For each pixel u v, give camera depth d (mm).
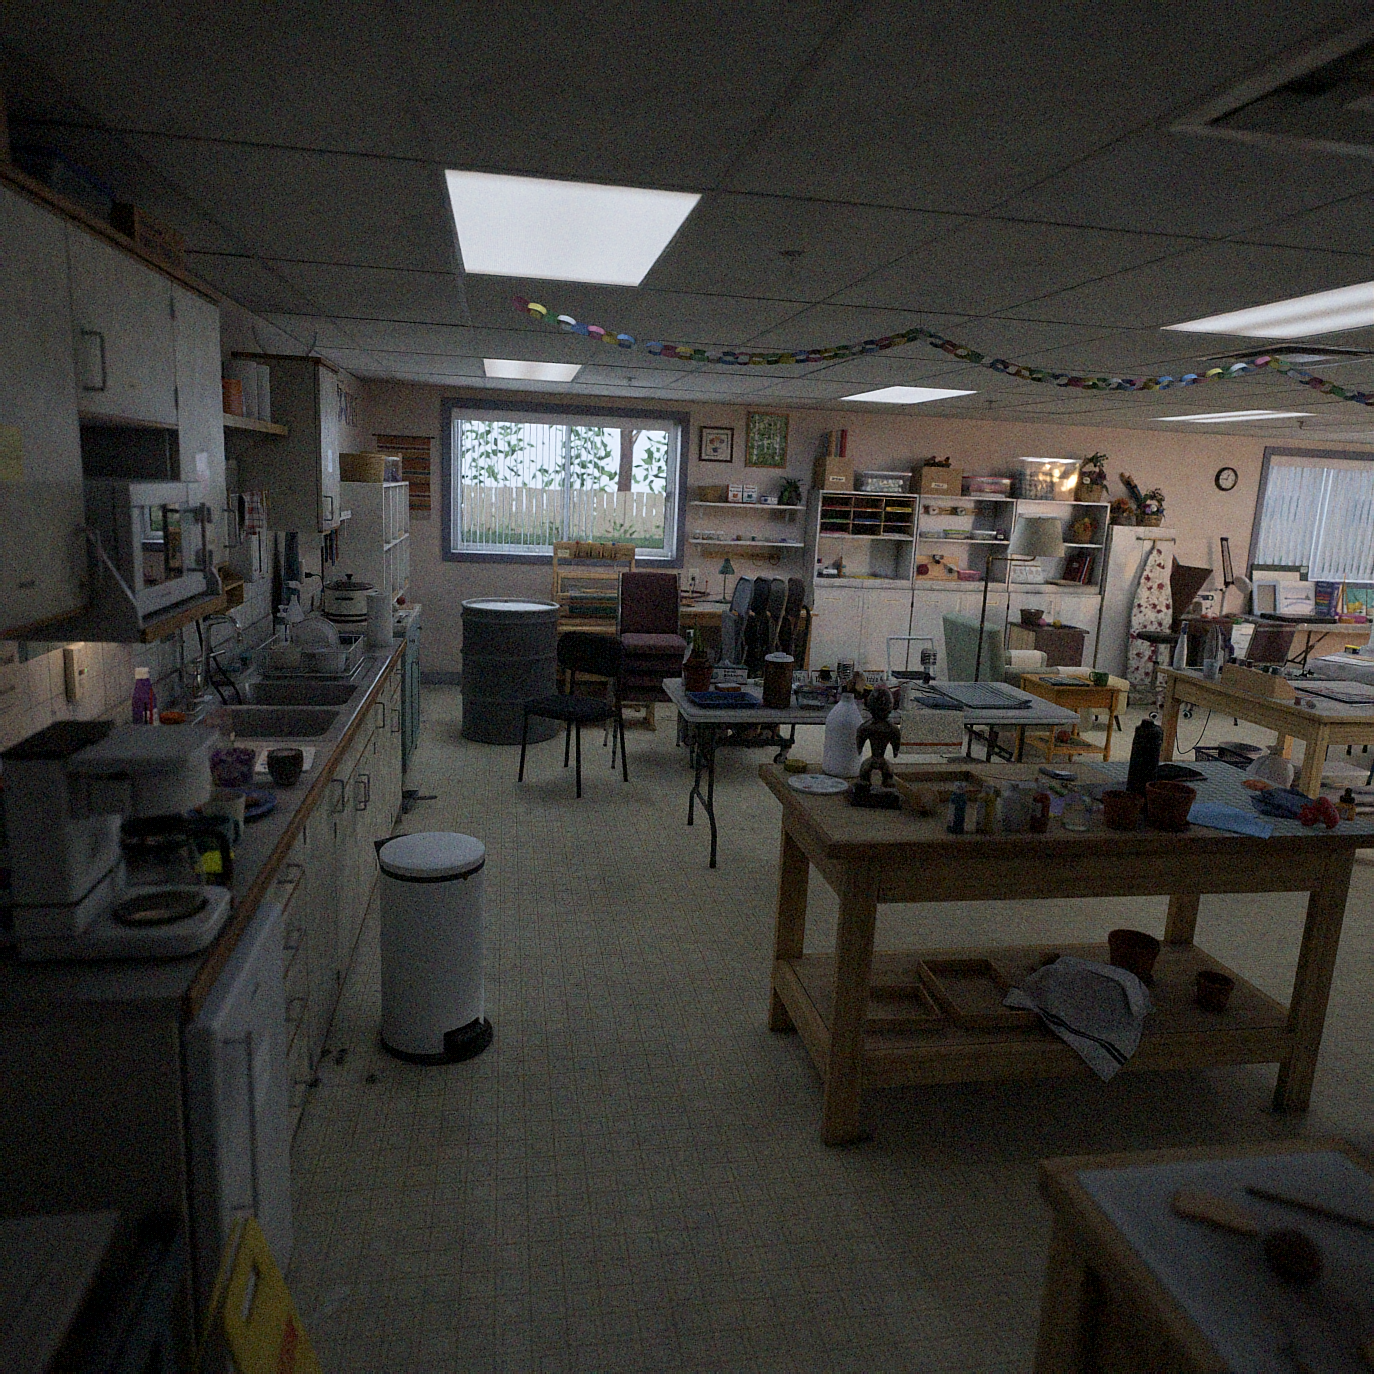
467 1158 2553
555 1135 2658
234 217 2641
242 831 2137
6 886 1603
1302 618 8703
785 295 3360
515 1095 2820
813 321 3860
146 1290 1090
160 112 1861
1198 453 8907
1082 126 1709
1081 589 8606
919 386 6067
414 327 4552
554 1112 2753
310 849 2591
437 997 2939
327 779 2665
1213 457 8939
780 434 8230
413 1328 2041
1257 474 9045
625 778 5767
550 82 1628
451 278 3354
